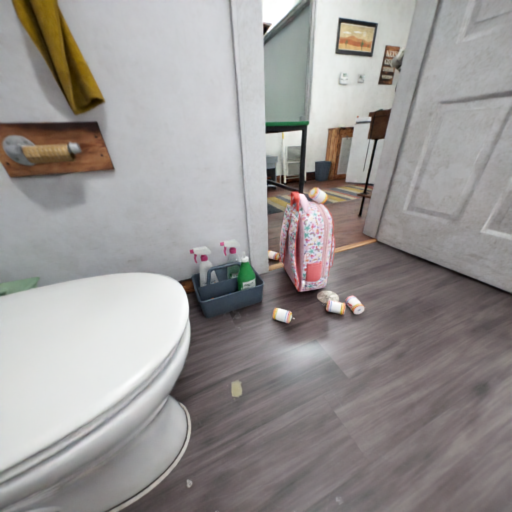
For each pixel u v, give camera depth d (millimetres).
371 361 733
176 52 680
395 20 3141
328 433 561
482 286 1052
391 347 777
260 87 802
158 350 299
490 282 1041
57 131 646
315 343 807
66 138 661
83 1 566
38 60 582
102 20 593
